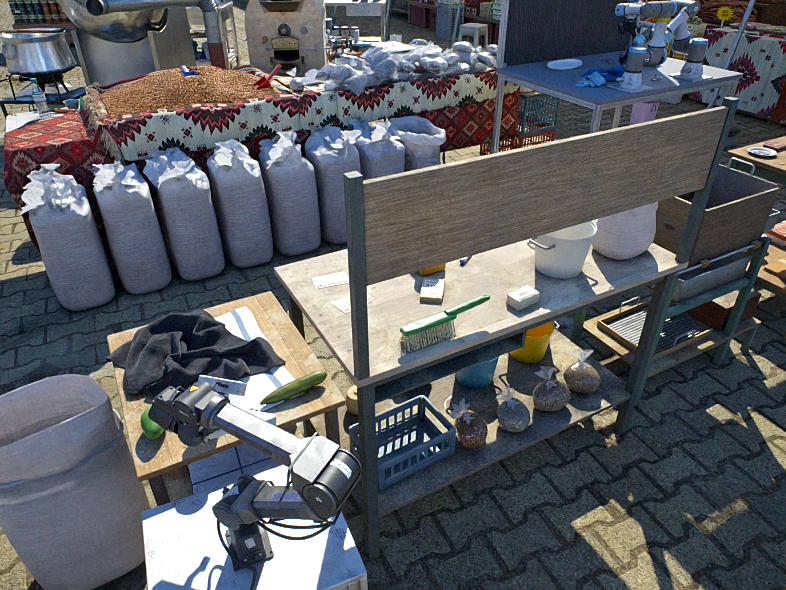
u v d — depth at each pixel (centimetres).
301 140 367.6
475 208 132.2
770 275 282.7
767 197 221.1
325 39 606.1
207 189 307.5
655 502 205.6
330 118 366.2
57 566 164.7
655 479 213.8
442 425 206.9
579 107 627.0
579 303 169.8
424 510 202.7
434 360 155.0
